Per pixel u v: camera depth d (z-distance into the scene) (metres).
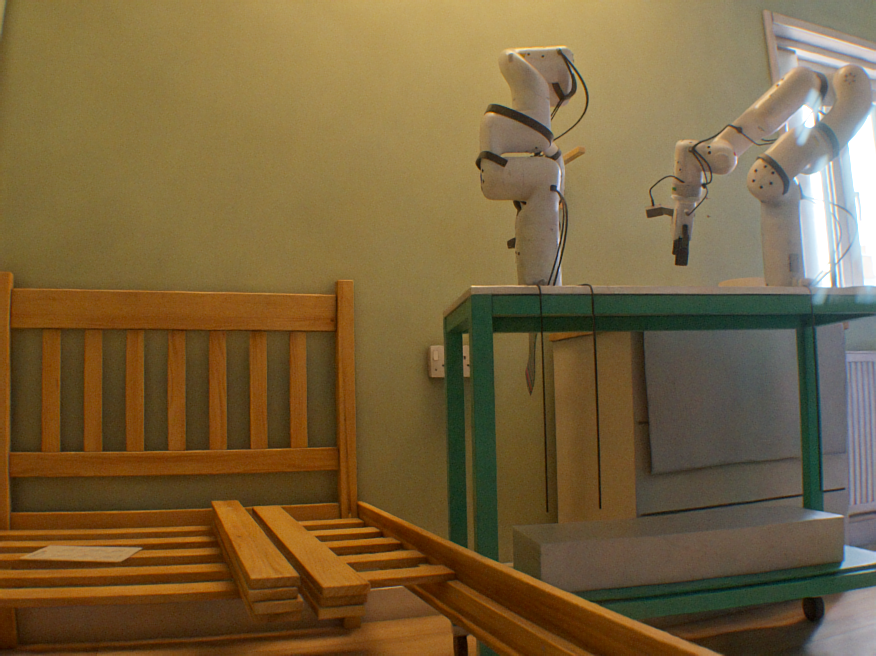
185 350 1.980
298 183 2.128
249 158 2.088
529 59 1.705
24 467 1.767
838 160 3.135
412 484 2.147
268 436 2.029
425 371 2.194
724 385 1.964
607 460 1.996
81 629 1.796
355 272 2.156
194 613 1.896
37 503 1.813
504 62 1.686
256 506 1.892
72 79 1.944
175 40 2.049
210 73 2.074
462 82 2.331
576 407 2.157
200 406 1.978
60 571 1.288
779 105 1.673
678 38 2.644
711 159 1.760
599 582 1.467
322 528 1.908
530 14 2.443
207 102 2.064
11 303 1.795
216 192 2.049
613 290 1.457
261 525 1.680
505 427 2.258
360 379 2.129
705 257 2.572
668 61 2.615
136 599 1.145
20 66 1.899
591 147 2.462
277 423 2.041
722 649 1.667
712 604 1.420
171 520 1.872
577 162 2.438
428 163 2.265
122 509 1.883
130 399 1.875
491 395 1.406
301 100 2.155
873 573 1.472
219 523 1.589
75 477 1.852
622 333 1.940
